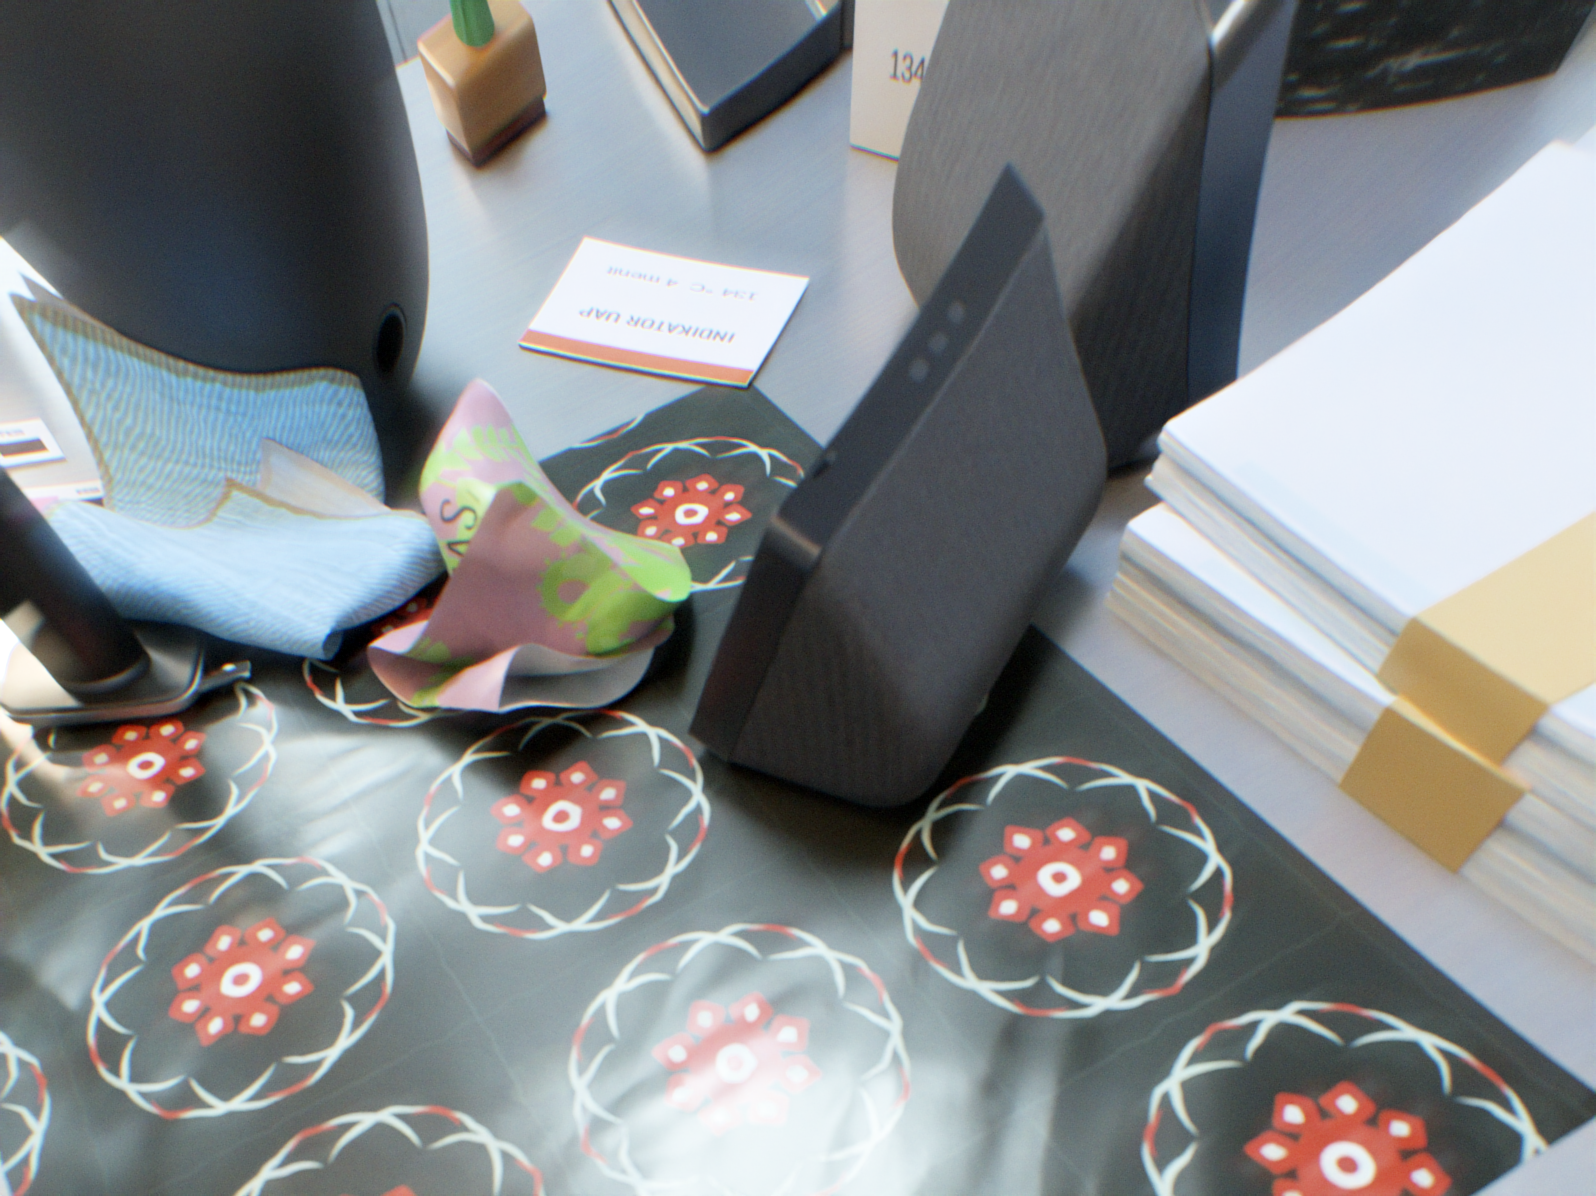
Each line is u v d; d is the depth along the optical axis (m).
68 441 0.430
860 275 0.443
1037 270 0.291
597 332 0.441
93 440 0.402
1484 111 0.412
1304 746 0.308
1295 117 0.433
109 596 0.365
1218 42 0.303
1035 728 0.323
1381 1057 0.264
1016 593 0.295
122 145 0.337
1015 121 0.353
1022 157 0.349
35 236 0.370
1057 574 0.319
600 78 0.506
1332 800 0.302
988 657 0.290
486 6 0.481
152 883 0.327
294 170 0.342
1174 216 0.319
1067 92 0.338
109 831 0.339
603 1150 0.271
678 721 0.338
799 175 0.472
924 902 0.298
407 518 0.364
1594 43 0.411
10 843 0.340
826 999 0.286
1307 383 0.310
